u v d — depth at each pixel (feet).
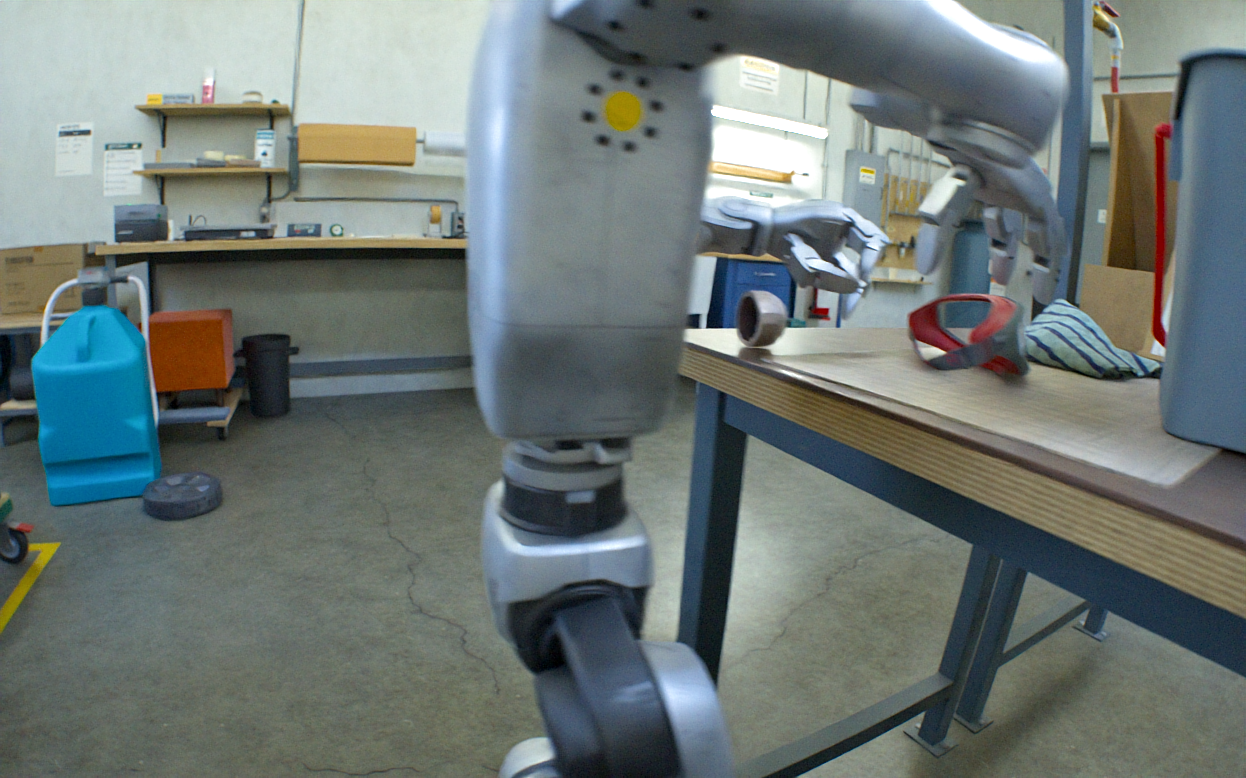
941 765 3.567
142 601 4.418
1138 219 3.069
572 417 1.233
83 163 8.214
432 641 4.665
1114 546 0.905
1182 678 4.141
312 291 10.761
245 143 9.582
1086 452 1.091
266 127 9.693
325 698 3.826
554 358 1.134
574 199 1.047
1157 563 0.835
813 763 3.057
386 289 11.417
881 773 3.536
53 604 4.025
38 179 7.846
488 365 1.177
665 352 1.211
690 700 1.181
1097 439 1.184
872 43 0.847
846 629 5.196
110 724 3.043
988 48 0.847
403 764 3.378
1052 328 2.137
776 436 1.958
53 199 8.069
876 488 1.596
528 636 1.330
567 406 1.217
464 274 12.072
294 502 6.775
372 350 11.534
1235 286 1.055
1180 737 3.478
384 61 10.389
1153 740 3.507
